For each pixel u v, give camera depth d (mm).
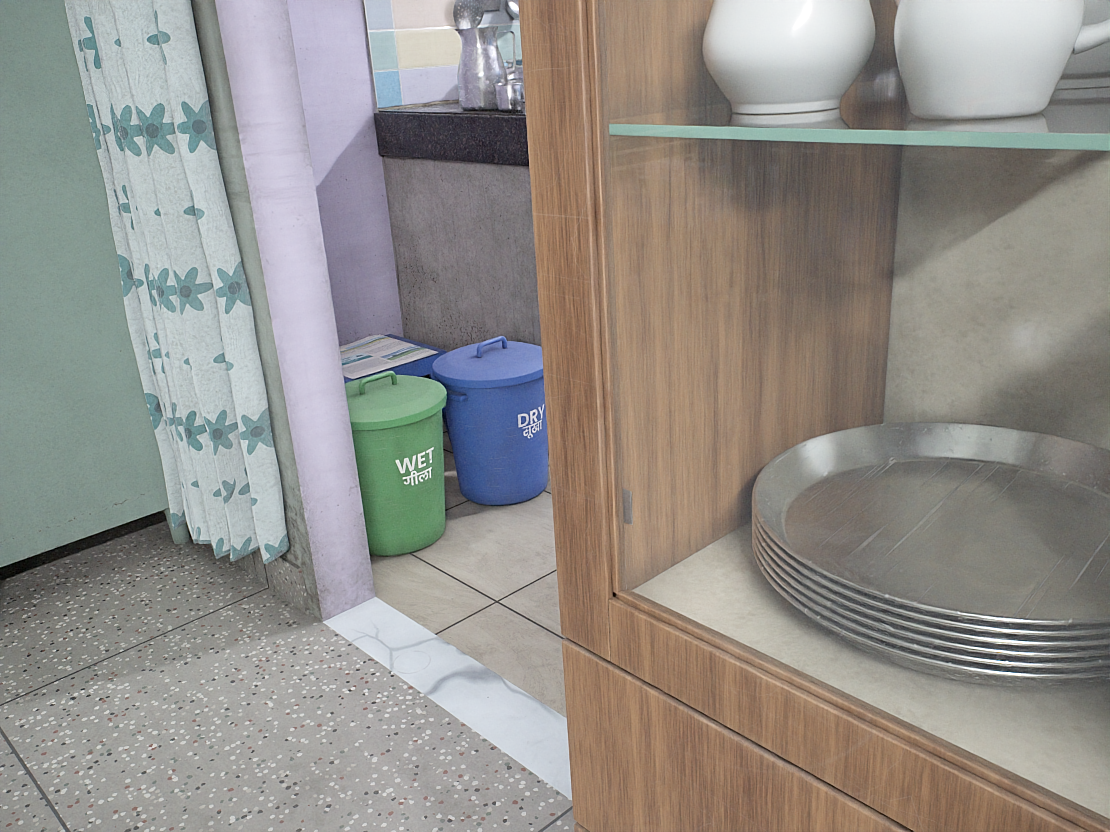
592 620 605
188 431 1761
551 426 578
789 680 502
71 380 1972
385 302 2846
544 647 1767
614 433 550
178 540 2225
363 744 1552
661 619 562
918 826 464
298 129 1626
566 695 650
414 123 2545
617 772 633
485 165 2415
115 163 1652
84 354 1977
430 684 1686
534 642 1783
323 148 2602
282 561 1928
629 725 608
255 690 1701
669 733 581
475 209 2500
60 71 1836
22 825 1438
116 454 2067
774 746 519
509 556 2084
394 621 1876
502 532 2187
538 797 1422
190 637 1868
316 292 1717
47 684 1757
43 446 1965
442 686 1679
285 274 1669
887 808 475
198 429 1769
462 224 2556
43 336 1918
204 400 1717
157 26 1474
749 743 536
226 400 1746
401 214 2740
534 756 1503
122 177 1662
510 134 2288
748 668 517
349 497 1865
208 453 1792
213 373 1716
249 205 1605
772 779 528
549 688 1656
